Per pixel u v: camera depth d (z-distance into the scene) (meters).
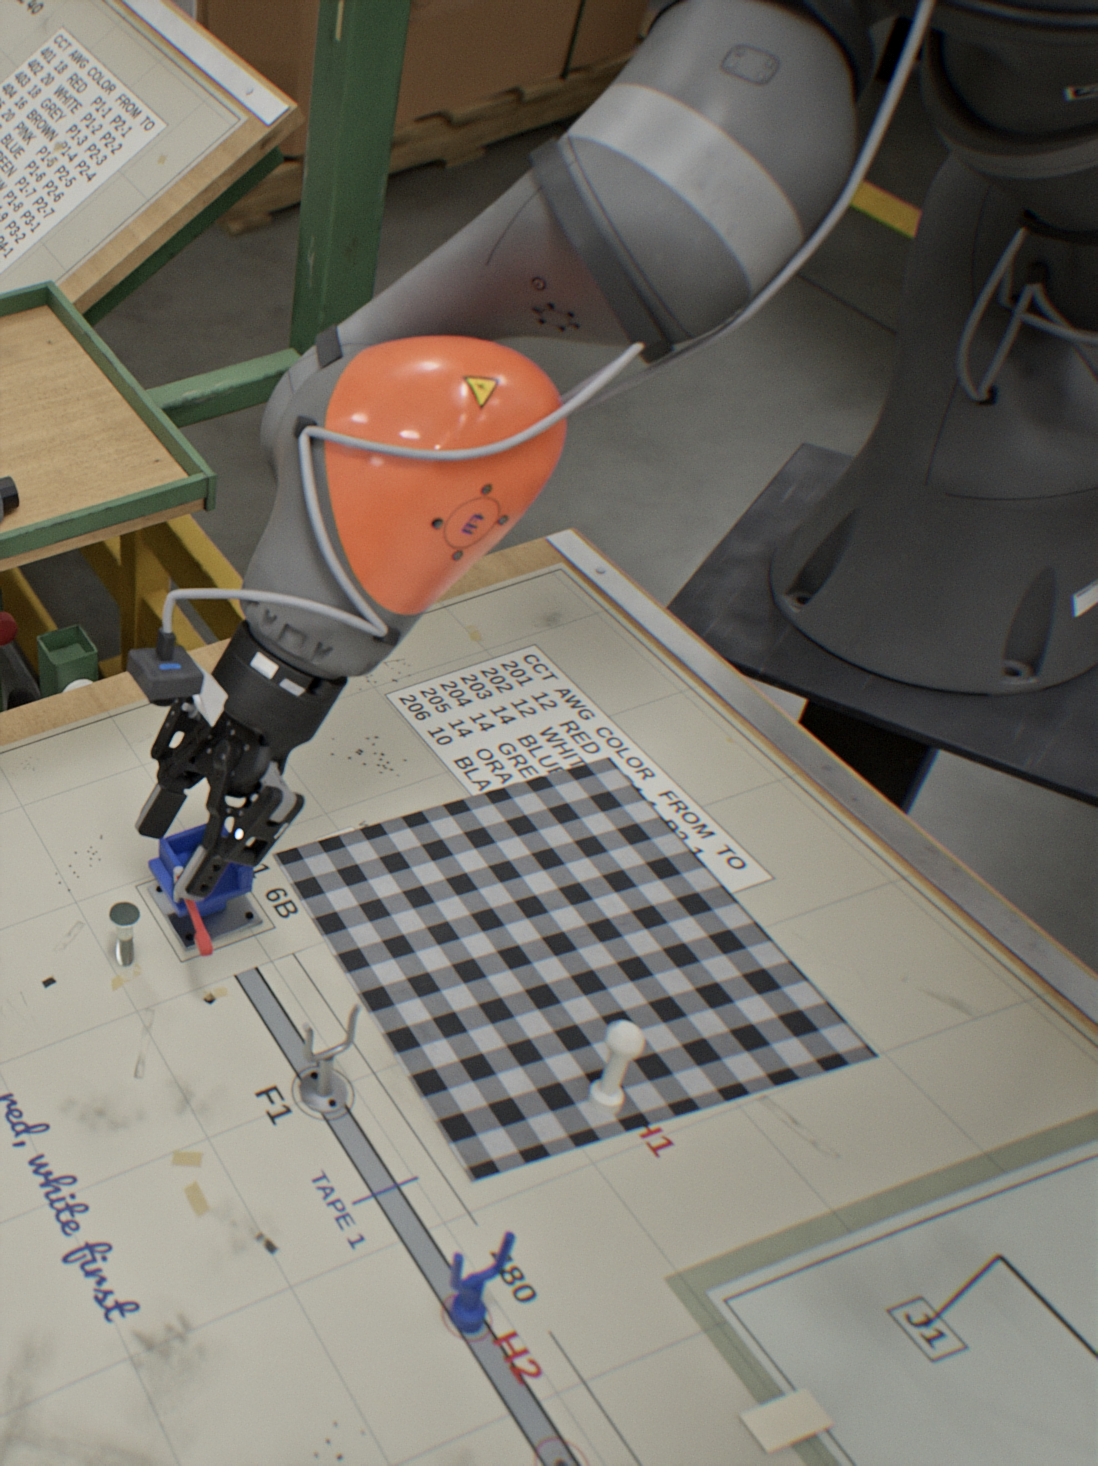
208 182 1.541
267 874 1.164
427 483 0.897
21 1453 0.896
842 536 1.411
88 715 1.290
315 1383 0.913
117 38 1.725
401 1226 0.973
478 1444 0.888
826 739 1.551
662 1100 1.022
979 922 1.105
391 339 0.995
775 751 1.222
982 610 1.345
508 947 1.107
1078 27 0.858
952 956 1.090
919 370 1.305
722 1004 1.069
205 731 1.038
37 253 1.629
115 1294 0.953
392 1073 1.045
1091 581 1.344
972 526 1.317
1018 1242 0.955
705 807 1.187
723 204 0.869
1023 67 0.926
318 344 0.988
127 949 1.100
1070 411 1.277
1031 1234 0.958
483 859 1.162
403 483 0.902
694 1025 1.059
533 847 1.167
